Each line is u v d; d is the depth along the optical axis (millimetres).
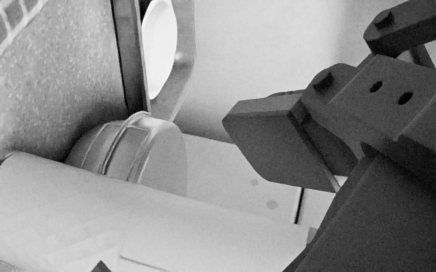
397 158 63
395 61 74
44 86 320
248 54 637
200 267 229
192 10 510
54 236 246
